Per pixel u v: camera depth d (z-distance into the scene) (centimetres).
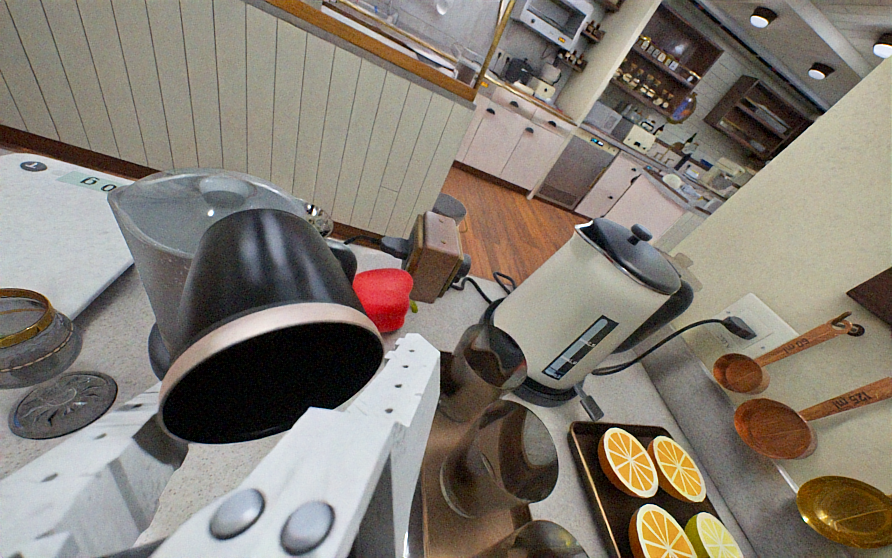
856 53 219.5
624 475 34.3
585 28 308.3
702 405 47.8
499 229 268.5
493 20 297.6
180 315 7.1
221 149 137.0
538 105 284.3
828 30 208.2
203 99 123.5
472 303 50.5
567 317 34.5
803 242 42.7
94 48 110.0
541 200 369.8
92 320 27.1
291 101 126.7
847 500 32.9
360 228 171.8
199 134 132.1
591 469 37.2
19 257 26.7
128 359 26.2
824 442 36.7
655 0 244.0
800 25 210.8
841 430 35.8
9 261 26.1
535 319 37.2
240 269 7.4
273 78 120.8
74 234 30.0
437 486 28.9
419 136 140.7
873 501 31.5
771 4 222.2
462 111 135.1
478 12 292.5
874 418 33.9
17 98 117.9
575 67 310.3
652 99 361.2
